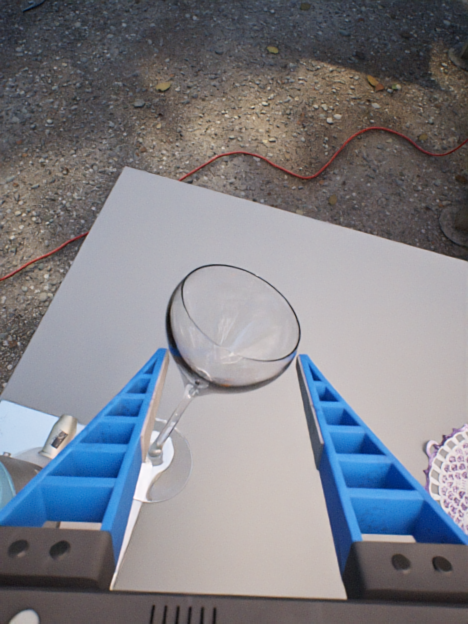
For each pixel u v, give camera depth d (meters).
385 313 0.571
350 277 0.592
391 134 1.844
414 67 2.061
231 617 0.084
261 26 2.109
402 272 0.602
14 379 0.498
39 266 1.437
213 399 0.504
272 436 0.491
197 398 0.503
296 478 0.473
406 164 1.772
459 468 0.489
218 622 0.084
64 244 1.472
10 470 0.281
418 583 0.100
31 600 0.086
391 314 0.571
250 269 0.586
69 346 0.520
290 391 0.515
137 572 0.424
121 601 0.086
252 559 0.436
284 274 0.586
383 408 0.515
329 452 0.139
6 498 0.256
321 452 0.145
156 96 1.843
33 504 0.122
